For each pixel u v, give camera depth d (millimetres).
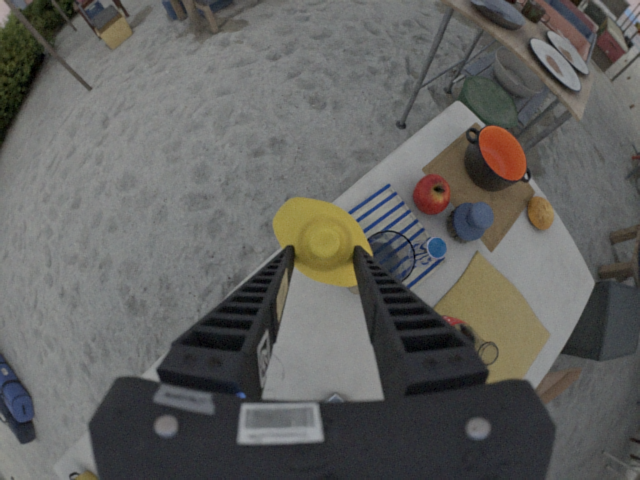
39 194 1290
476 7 493
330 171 1249
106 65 1501
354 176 1243
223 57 1413
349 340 413
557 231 438
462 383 62
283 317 421
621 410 878
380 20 1470
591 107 1392
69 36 1810
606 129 1353
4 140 1502
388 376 80
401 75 1360
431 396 53
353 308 422
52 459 864
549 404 1000
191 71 1401
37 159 1359
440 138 473
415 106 1317
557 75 454
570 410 971
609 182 1250
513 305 414
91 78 1486
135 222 1223
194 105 1343
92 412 1019
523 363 392
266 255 1185
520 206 448
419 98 1328
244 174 1254
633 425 779
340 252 173
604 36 1098
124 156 1300
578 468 822
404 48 1409
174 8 1376
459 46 1431
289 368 406
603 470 720
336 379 402
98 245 1205
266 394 398
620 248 1154
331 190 1233
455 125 480
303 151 1270
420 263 417
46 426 945
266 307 101
